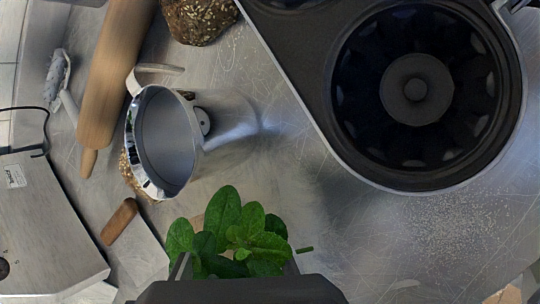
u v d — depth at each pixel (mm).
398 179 178
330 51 189
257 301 135
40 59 530
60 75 525
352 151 193
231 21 312
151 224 458
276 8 205
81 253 529
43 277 451
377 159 189
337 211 290
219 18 309
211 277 219
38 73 546
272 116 312
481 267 225
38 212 534
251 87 320
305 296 138
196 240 221
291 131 303
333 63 189
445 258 241
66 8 503
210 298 137
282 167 315
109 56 366
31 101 573
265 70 308
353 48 191
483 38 143
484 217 221
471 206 225
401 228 259
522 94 141
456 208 232
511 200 208
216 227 236
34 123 614
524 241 204
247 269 208
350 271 292
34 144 650
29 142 634
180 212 414
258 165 331
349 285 295
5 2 416
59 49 503
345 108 202
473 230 226
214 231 236
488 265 222
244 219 232
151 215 454
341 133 194
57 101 588
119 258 524
